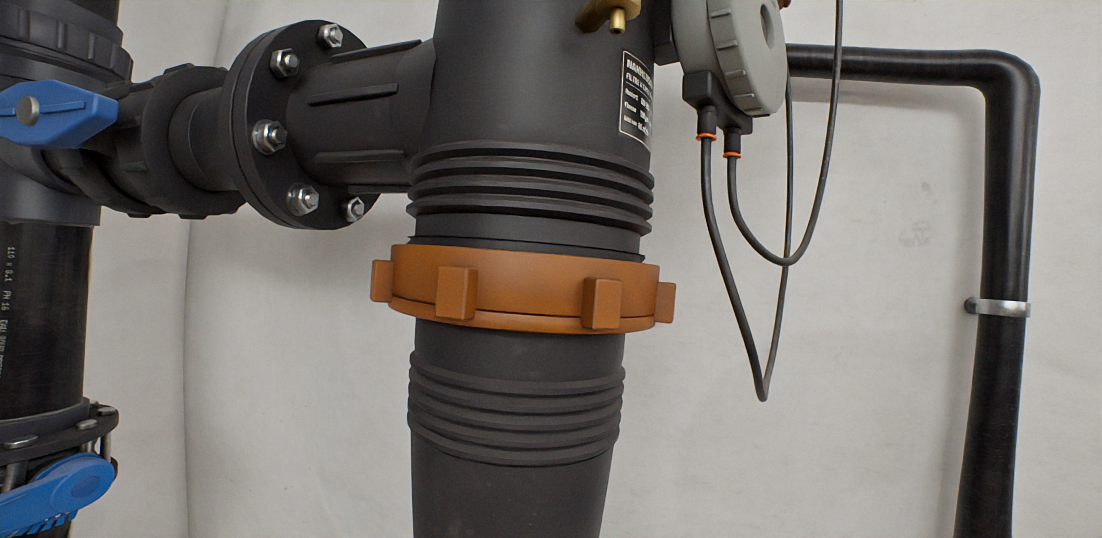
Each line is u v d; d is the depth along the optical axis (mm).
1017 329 476
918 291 584
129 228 927
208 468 1046
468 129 288
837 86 430
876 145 608
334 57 380
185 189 478
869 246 610
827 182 632
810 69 575
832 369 622
